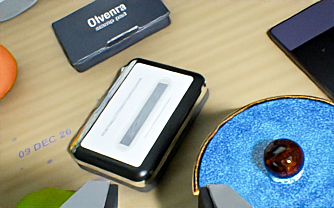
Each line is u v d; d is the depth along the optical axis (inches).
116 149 17.38
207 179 11.96
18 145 19.97
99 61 21.30
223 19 21.12
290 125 12.16
